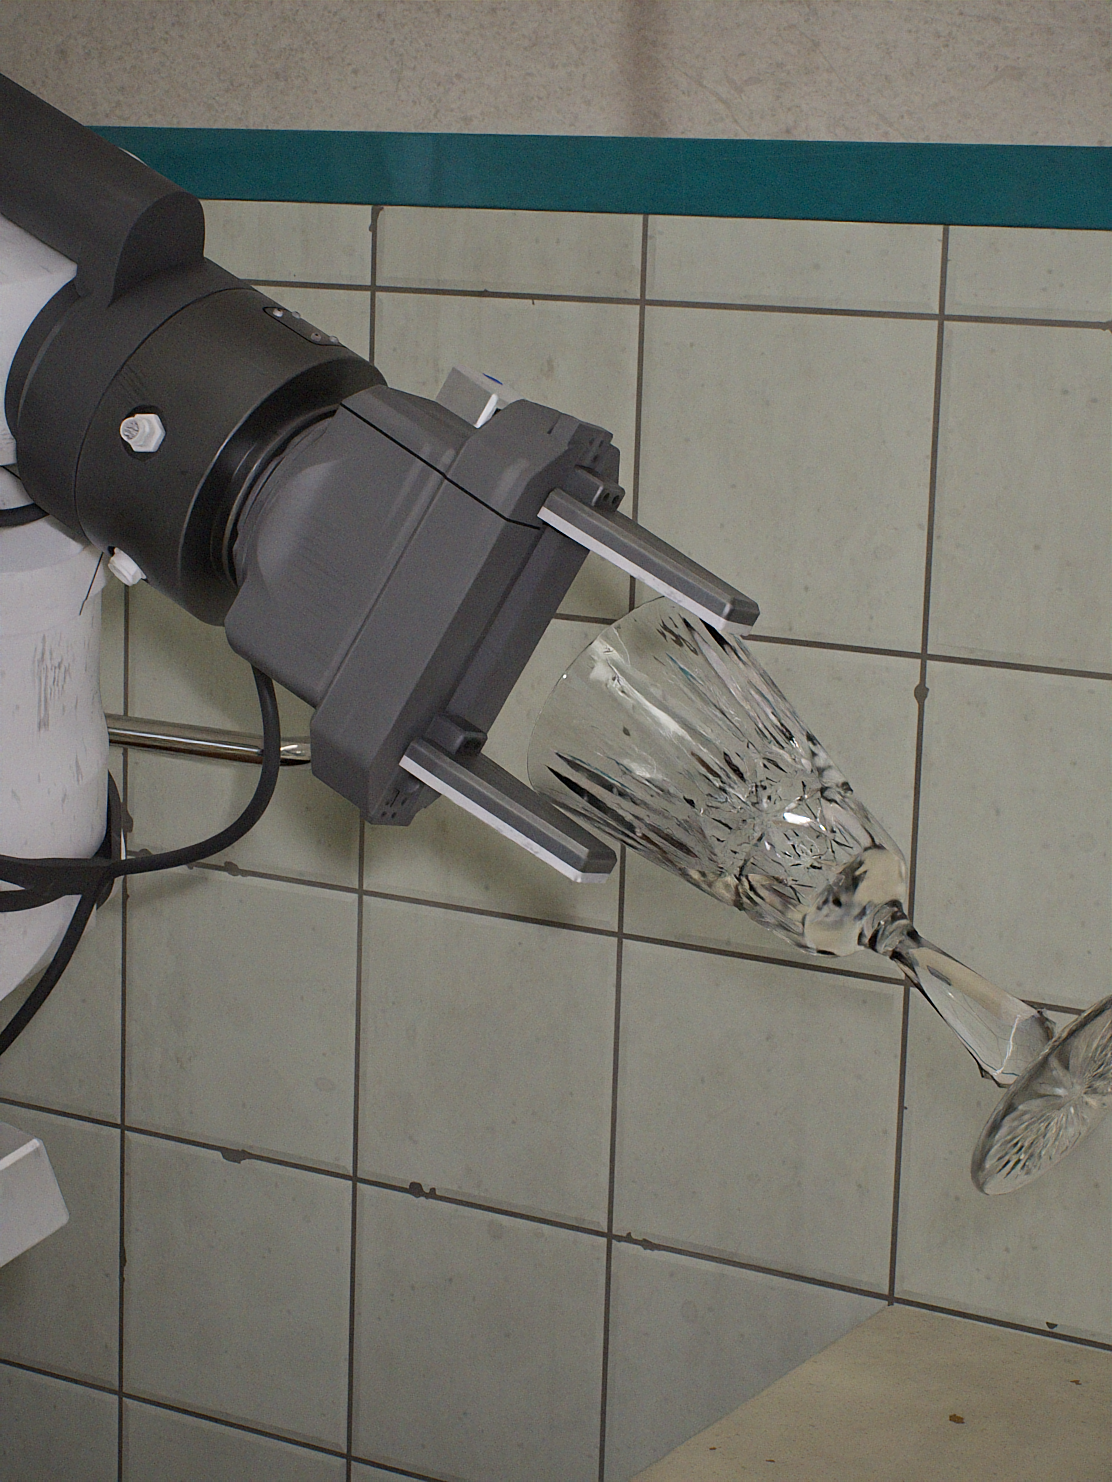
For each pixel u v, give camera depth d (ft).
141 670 5.347
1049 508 4.463
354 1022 5.212
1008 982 4.592
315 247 5.050
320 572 2.820
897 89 4.524
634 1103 4.951
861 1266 4.780
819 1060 4.771
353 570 2.805
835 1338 4.820
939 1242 4.706
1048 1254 4.616
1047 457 4.455
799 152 4.591
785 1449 4.175
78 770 3.374
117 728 5.065
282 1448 5.411
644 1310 4.992
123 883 5.429
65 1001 5.532
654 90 4.725
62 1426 5.667
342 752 2.795
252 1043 5.329
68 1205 5.590
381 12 4.955
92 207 2.869
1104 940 4.506
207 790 5.308
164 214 2.878
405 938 5.137
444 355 4.951
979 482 4.513
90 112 5.276
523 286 4.861
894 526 4.591
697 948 4.855
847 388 4.601
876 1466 4.128
